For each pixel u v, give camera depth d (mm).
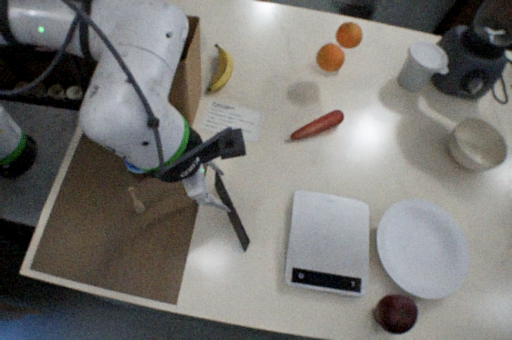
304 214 734
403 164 815
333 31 1022
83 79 1639
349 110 884
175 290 679
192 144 504
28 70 1716
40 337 1449
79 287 678
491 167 734
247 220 748
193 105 800
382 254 685
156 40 419
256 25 1023
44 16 427
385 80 936
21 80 1711
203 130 848
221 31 1008
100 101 386
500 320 650
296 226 722
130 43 408
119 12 420
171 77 450
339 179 794
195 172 567
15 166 948
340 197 752
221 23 1025
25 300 1520
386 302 599
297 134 820
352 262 688
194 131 523
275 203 766
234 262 707
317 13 1059
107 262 701
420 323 650
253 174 796
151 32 417
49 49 1343
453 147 780
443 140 850
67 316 1496
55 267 693
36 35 448
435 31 2401
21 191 942
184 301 671
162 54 424
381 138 847
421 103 903
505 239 729
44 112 1066
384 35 1024
